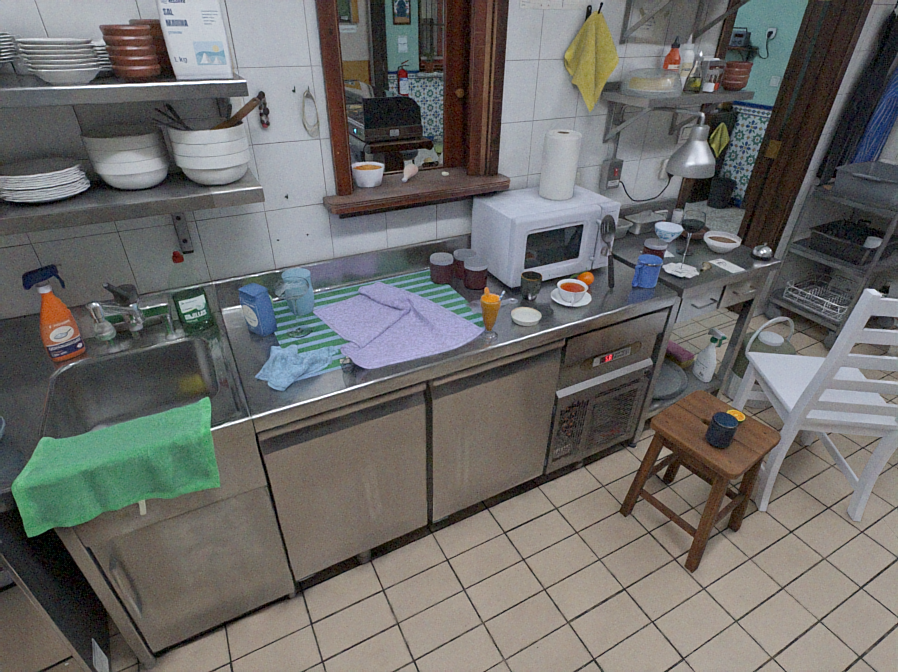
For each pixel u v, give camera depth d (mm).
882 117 2914
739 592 1777
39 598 1168
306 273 1624
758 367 2139
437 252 1979
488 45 1696
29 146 1269
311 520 1553
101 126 1317
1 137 1237
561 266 1884
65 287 1456
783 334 3230
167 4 1044
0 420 1192
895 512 2075
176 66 1103
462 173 1945
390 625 1664
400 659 1577
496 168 1916
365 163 1826
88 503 1142
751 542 1947
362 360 1443
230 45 1362
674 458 2048
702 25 2069
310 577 1800
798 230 3206
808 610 1727
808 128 2788
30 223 1143
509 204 1826
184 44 1086
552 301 1779
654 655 1598
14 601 1121
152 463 1163
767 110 4880
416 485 1710
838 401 1789
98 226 1421
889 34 2581
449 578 1805
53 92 1010
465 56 1840
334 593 1752
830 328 3024
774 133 2949
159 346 1535
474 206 1919
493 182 1847
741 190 5298
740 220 5029
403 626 1662
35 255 1385
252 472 1361
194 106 1390
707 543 1940
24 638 1178
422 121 7675
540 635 1644
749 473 1828
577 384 1897
